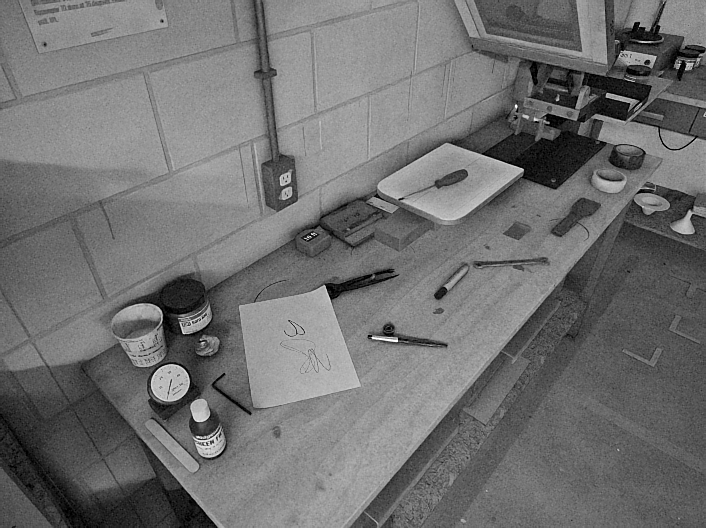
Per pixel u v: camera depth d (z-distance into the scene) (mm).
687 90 2271
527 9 1198
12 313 854
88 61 777
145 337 941
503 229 1384
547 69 1457
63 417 1024
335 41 1157
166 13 837
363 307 1136
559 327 2022
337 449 856
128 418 905
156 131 913
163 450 854
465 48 1603
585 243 1332
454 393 948
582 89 1553
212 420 795
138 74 846
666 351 2208
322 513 770
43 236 838
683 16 2574
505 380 1807
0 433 813
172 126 933
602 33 1140
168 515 1451
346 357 1018
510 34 1335
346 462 837
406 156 1612
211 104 977
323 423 896
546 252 1301
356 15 1176
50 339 928
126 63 822
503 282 1205
